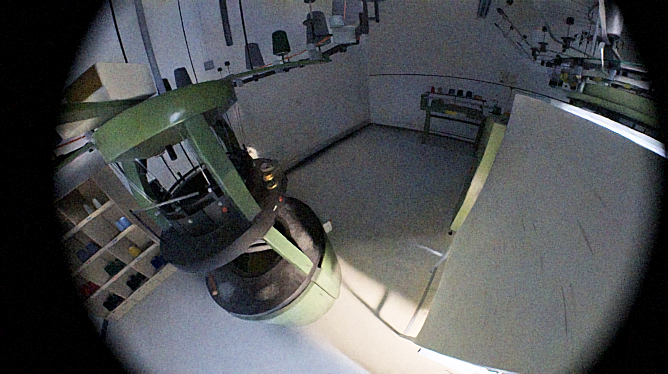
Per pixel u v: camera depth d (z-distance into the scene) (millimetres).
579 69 297
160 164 1214
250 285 696
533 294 118
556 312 64
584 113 139
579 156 107
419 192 2502
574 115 118
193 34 1024
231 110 1982
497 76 2559
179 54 1001
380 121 5465
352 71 4091
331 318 1103
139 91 162
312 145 3789
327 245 1106
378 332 971
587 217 77
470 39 2473
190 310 868
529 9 1218
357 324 1049
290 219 1170
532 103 278
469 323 238
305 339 917
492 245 354
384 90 4742
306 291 772
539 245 158
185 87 274
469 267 452
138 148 206
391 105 4902
